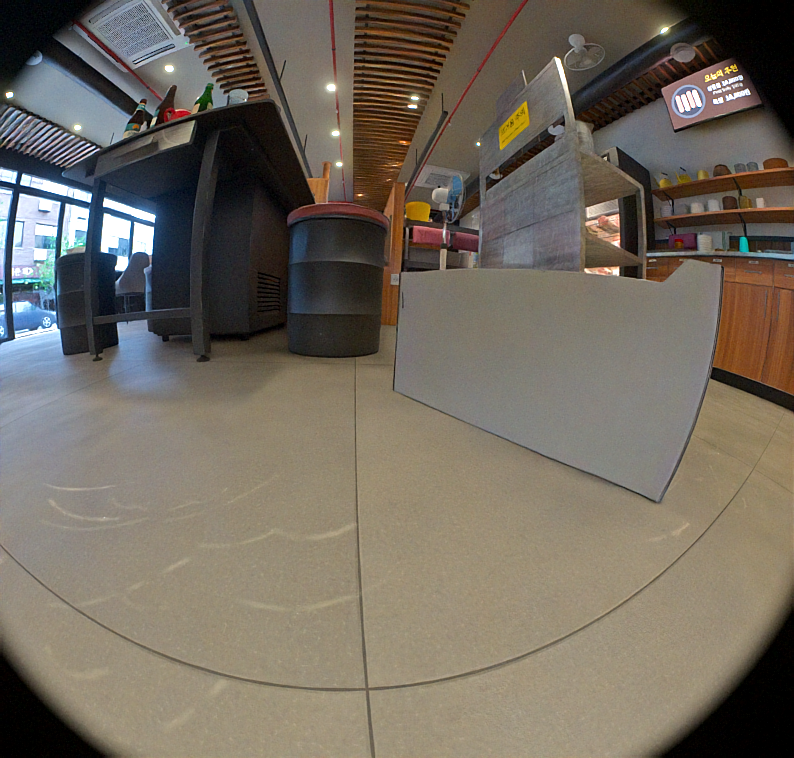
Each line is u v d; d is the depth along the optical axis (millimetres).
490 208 1249
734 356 729
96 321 554
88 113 876
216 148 478
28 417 197
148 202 772
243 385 479
